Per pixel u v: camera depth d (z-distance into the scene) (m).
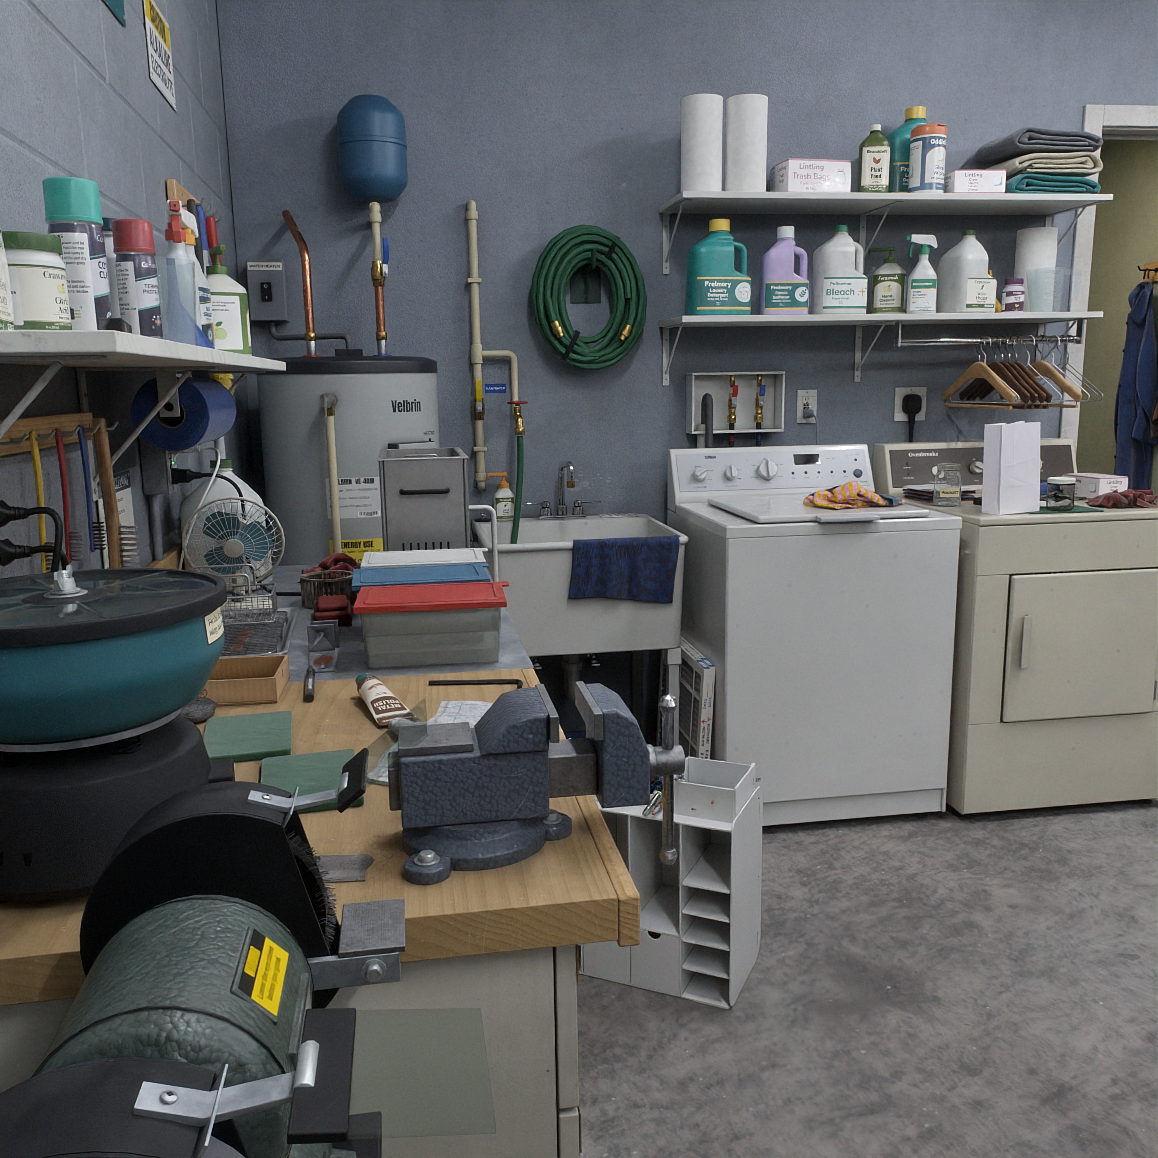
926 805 3.117
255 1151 0.518
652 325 3.481
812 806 3.056
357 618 1.869
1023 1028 2.142
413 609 1.508
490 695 1.397
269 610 1.718
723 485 3.411
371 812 1.023
